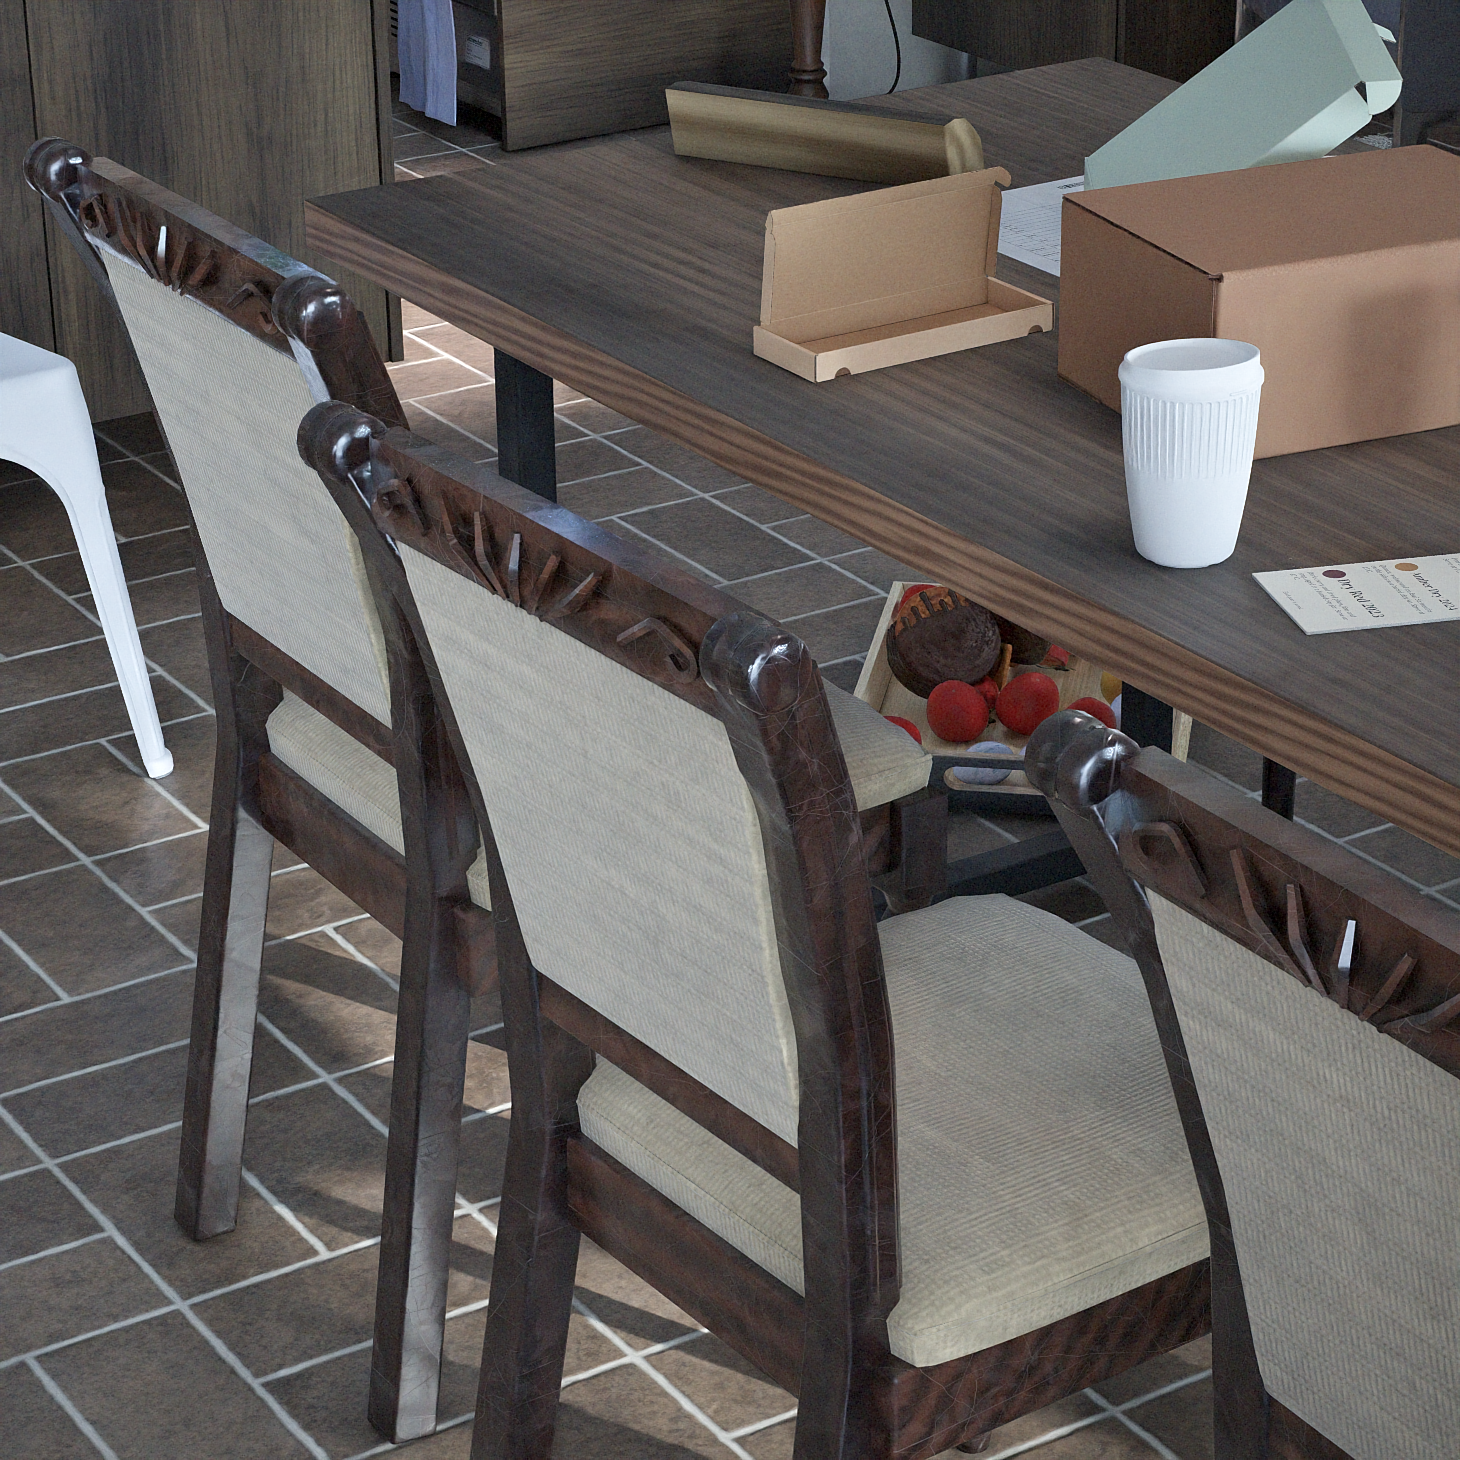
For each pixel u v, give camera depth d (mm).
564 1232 2451
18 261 4566
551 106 6210
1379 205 2679
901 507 2540
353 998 3513
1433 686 2244
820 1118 2114
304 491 2633
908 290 2888
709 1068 2204
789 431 2673
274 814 2972
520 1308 2459
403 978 2764
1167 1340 2298
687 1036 2209
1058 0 6110
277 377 2578
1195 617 2348
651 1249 2365
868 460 2616
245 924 3027
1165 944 1806
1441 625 2330
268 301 2510
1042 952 2544
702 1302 2328
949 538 2499
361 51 4722
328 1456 2844
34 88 4502
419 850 2710
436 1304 2828
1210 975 1780
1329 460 2603
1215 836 1711
